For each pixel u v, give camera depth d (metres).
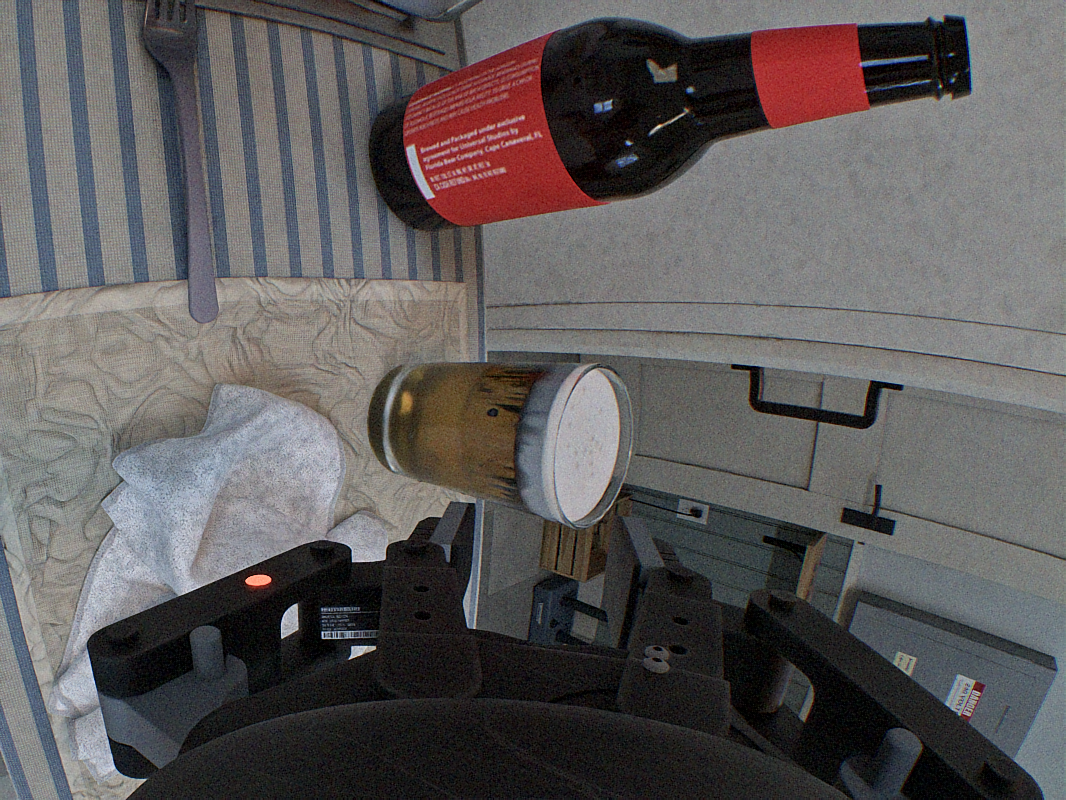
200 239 0.253
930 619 0.960
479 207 0.258
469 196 0.252
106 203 0.237
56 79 0.208
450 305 0.344
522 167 0.215
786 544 1.372
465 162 0.235
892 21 0.121
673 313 0.301
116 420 0.270
